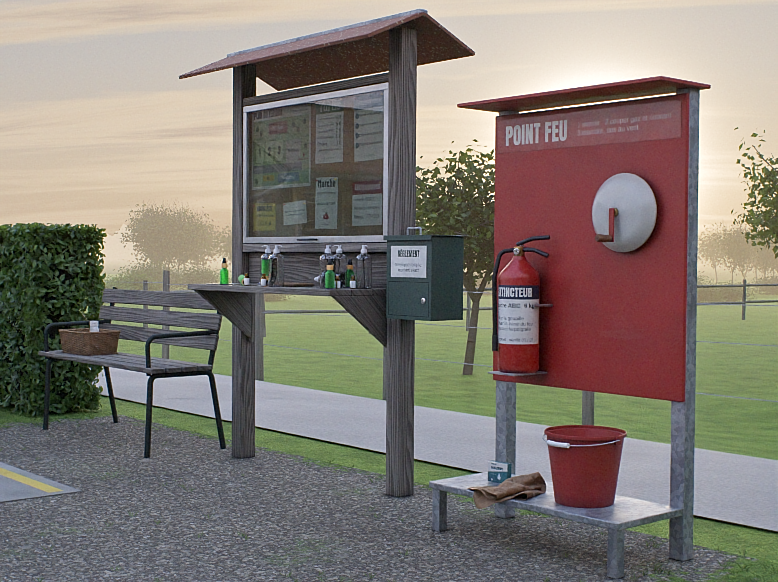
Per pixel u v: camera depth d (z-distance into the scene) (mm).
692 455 3962
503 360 4321
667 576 3756
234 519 4531
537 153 4397
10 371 7677
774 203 16384
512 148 4494
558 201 4321
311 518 4559
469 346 16307
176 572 3763
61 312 7403
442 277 4689
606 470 3914
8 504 4768
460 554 4021
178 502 4836
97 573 3743
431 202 15296
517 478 4203
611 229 4014
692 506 3970
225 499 4904
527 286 4286
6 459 5819
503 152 4531
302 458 5920
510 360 4300
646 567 3865
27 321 7359
